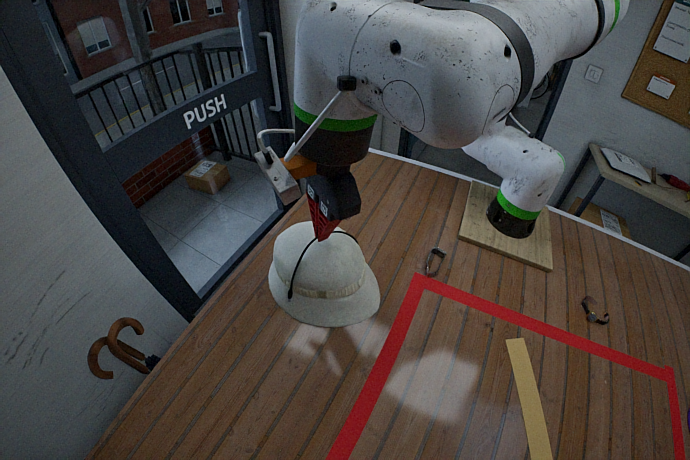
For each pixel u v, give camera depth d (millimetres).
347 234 556
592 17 195
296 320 569
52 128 470
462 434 399
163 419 412
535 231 704
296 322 566
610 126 1177
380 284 627
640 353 439
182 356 504
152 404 429
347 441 405
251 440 403
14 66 327
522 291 594
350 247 534
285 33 1016
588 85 1124
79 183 571
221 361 503
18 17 306
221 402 447
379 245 706
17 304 377
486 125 174
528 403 419
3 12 277
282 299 577
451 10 168
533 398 424
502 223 692
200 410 433
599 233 715
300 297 545
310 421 430
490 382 459
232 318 570
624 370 422
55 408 479
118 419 398
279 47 1047
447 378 474
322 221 458
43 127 436
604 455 318
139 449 366
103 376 471
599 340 482
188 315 1150
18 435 378
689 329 447
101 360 613
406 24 162
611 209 1462
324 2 206
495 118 177
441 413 429
